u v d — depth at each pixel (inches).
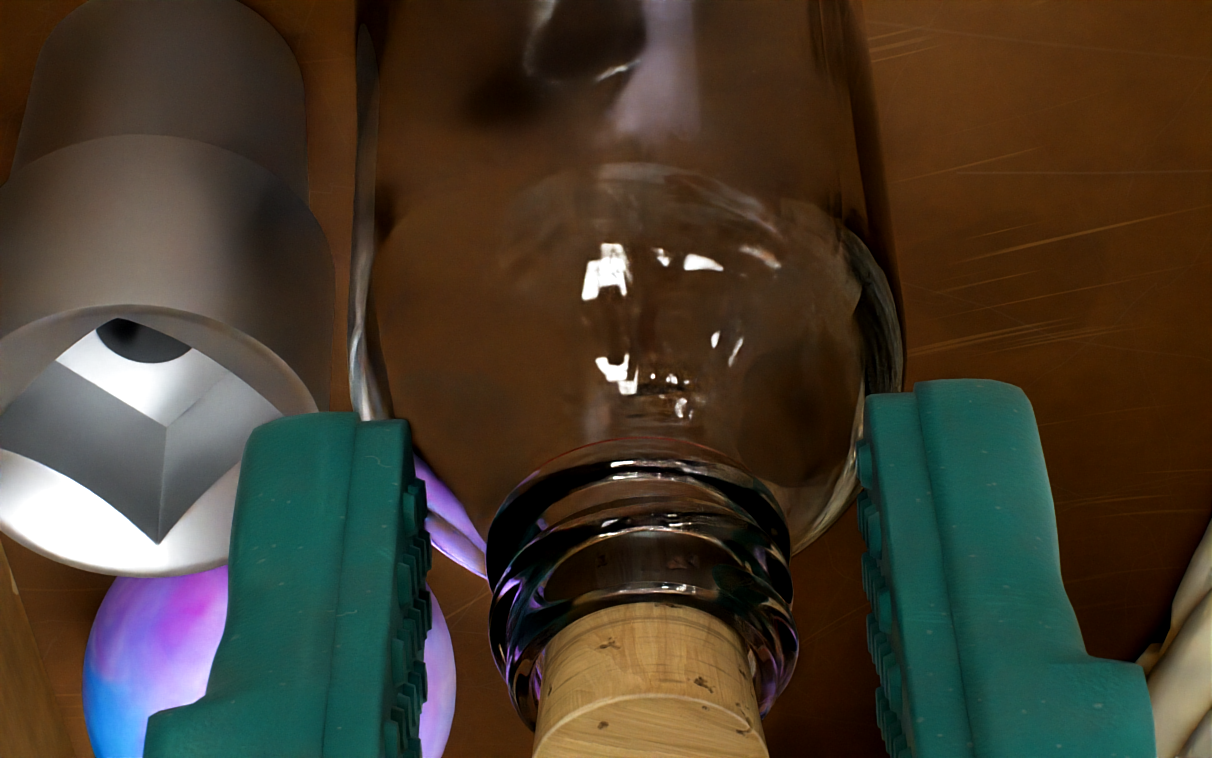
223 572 12.78
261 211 11.01
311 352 10.87
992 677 8.06
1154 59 12.34
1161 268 13.00
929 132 12.53
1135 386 13.40
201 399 11.55
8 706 13.51
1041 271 12.99
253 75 11.65
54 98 11.53
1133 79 12.40
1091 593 14.17
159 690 12.70
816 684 14.48
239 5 11.90
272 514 8.89
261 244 10.90
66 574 13.89
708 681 8.55
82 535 11.20
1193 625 13.25
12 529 11.11
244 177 11.06
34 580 13.91
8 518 11.09
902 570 8.52
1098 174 12.69
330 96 12.33
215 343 10.70
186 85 11.41
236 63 11.63
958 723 7.98
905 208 12.77
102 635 12.99
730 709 8.52
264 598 8.59
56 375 11.38
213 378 11.50
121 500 11.25
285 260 10.96
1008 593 8.38
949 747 7.90
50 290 10.58
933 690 8.09
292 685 8.20
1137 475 13.72
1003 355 13.27
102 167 10.95
